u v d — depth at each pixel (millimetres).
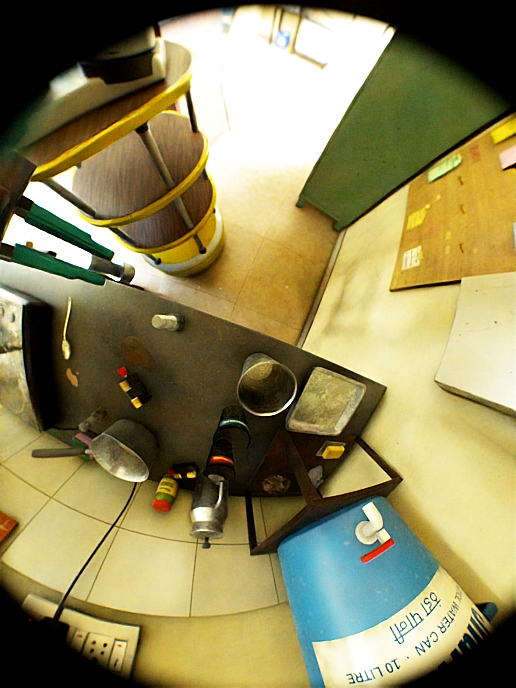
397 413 326
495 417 114
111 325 196
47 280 127
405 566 61
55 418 181
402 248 397
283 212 879
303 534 148
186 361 245
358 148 316
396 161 291
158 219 423
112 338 202
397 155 264
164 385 246
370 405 376
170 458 288
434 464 188
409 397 309
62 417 197
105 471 235
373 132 219
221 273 929
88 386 205
